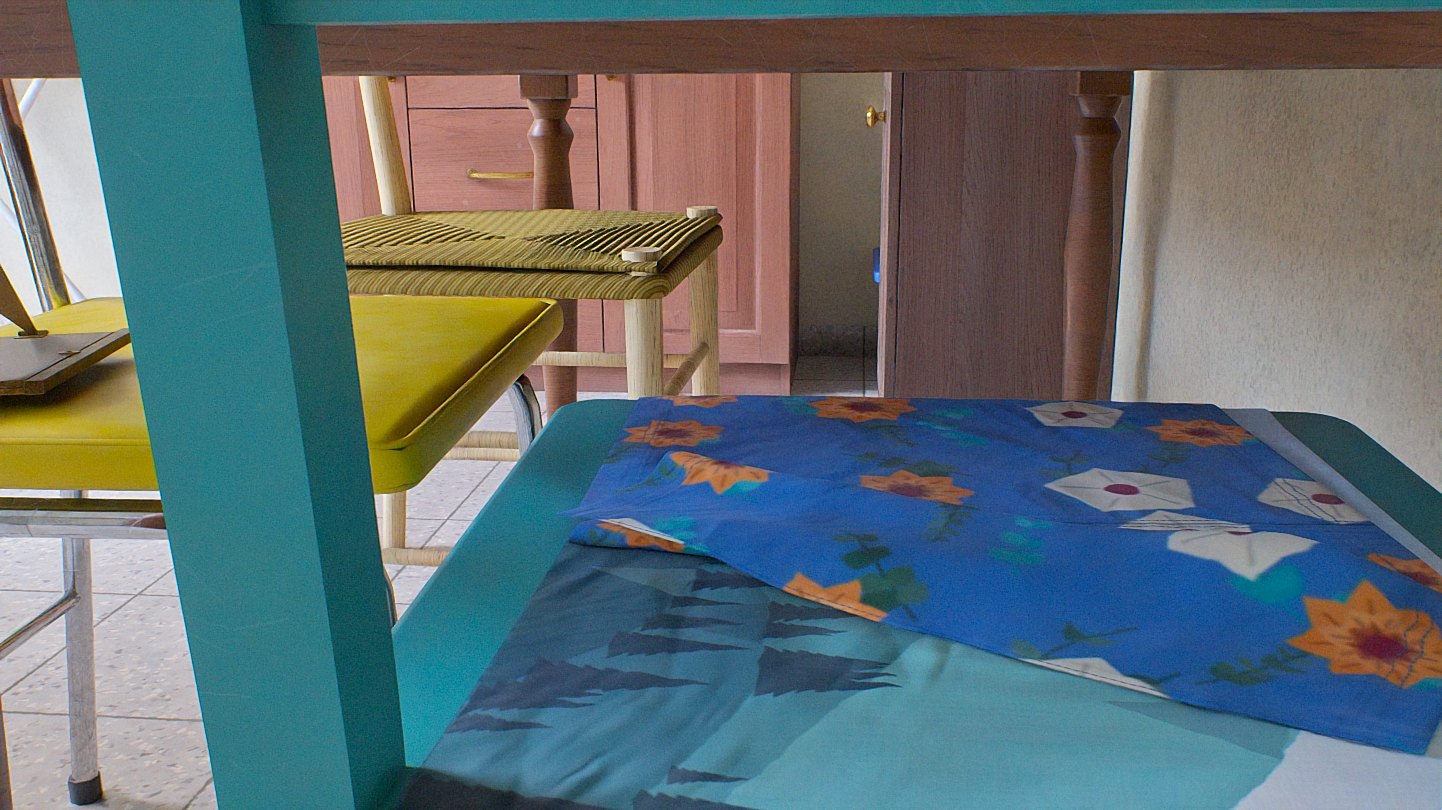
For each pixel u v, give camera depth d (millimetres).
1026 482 558
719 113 2393
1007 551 452
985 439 622
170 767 1205
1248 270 1231
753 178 2424
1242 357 1245
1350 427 649
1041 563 445
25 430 647
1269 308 1167
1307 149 1076
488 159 2457
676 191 2438
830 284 2855
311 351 276
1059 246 1823
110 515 654
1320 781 328
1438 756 339
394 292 1247
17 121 986
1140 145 1711
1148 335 1643
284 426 272
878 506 501
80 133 2941
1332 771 333
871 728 356
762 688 379
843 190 2800
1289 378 1110
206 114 249
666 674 388
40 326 885
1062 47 427
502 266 1223
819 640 411
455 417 698
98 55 247
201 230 258
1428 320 843
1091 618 418
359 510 305
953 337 1871
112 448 632
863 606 430
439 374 746
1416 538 497
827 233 2827
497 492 562
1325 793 322
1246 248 1239
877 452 603
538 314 956
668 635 415
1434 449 831
